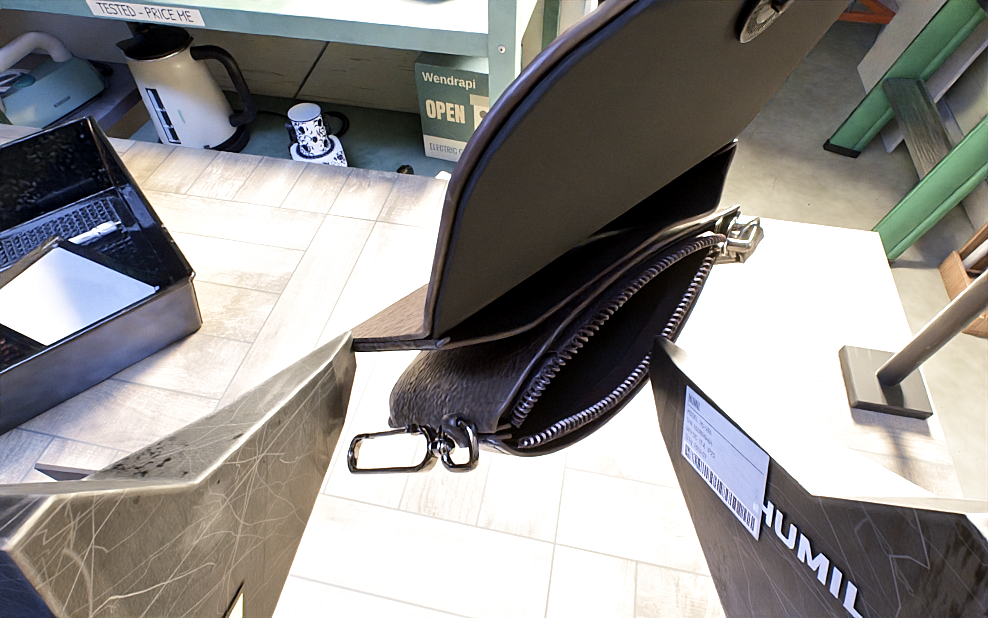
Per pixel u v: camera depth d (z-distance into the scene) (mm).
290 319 519
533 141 54
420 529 398
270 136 1162
